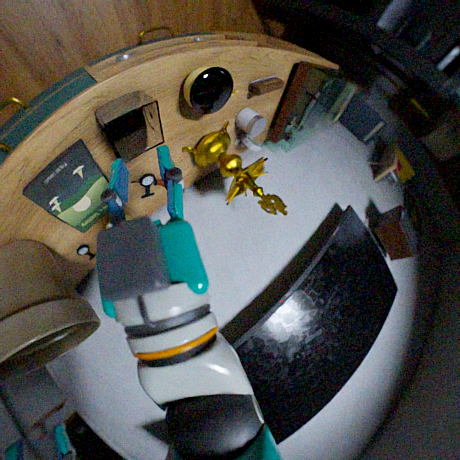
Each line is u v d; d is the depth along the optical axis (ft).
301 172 2.018
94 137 0.520
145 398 1.037
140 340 0.191
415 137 1.954
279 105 1.400
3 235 0.285
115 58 0.559
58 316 0.371
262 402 0.992
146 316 0.190
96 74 0.401
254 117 1.118
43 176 0.372
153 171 1.097
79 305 0.547
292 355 1.167
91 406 0.795
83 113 0.372
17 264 0.319
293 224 1.779
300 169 2.032
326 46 2.032
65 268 0.934
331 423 0.991
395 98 1.764
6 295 0.208
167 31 0.884
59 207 0.566
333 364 1.142
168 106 0.706
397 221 1.327
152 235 0.213
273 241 1.697
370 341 1.227
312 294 1.345
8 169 0.204
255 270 1.595
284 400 1.003
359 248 1.543
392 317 1.567
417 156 2.219
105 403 0.877
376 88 2.030
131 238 0.200
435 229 2.537
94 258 1.250
